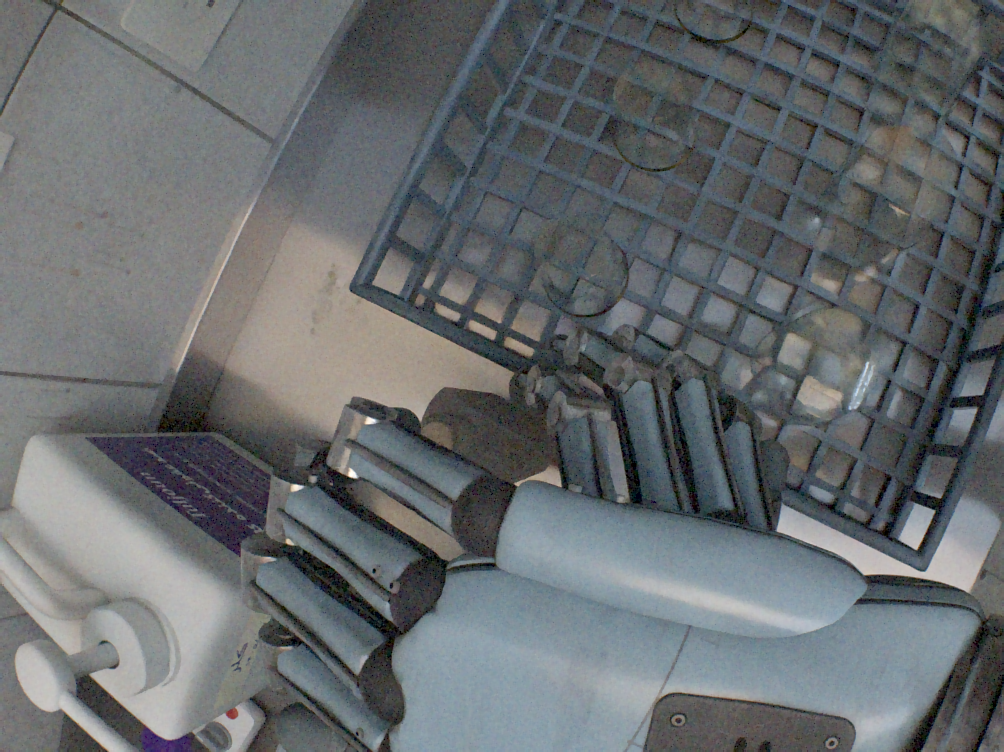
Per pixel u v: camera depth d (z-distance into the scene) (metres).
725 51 0.525
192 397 0.579
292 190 0.578
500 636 0.139
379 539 0.168
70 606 0.336
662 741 0.130
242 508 0.464
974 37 0.455
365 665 0.157
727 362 0.513
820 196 0.513
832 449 0.502
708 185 0.523
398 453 0.170
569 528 0.142
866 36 0.500
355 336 0.581
